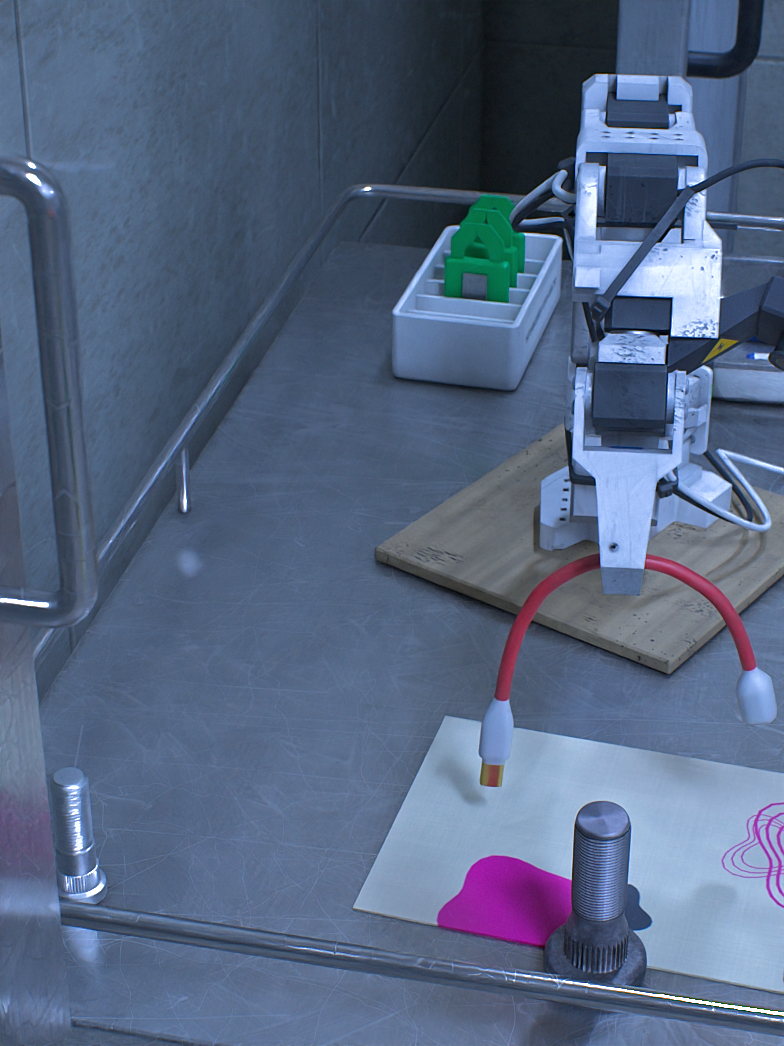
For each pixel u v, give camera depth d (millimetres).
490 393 1313
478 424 1277
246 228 1547
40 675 1228
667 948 869
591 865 814
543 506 1142
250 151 1535
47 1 1123
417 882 906
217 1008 841
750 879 907
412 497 1199
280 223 1639
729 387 1290
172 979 855
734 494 1184
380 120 1943
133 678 1042
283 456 1242
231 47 1460
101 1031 833
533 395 1310
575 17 2399
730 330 849
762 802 953
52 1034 666
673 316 846
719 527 1152
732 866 914
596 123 958
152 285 1350
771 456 1241
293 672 1047
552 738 996
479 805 952
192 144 1398
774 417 1284
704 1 1684
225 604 1101
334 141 1780
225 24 1440
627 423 832
